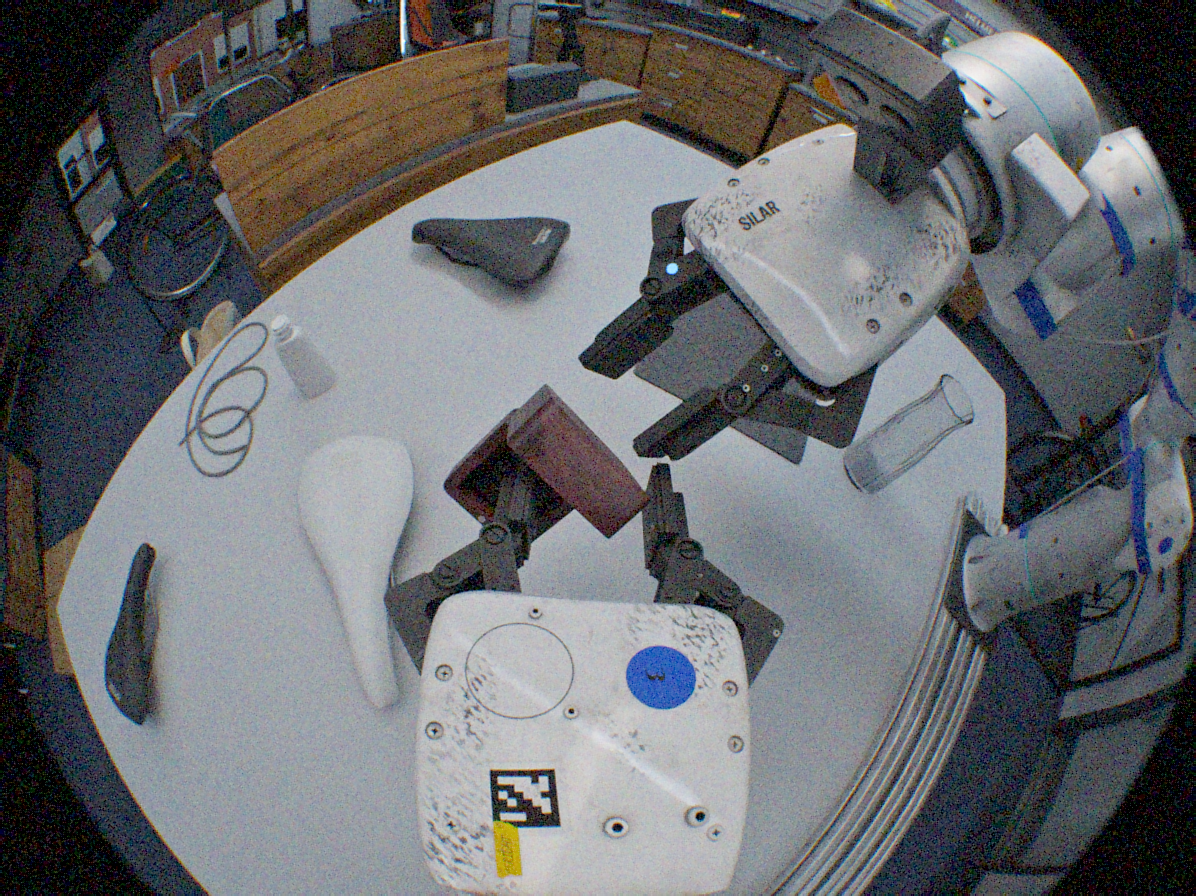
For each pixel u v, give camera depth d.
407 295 0.559
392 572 0.396
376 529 0.361
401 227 0.627
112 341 1.156
